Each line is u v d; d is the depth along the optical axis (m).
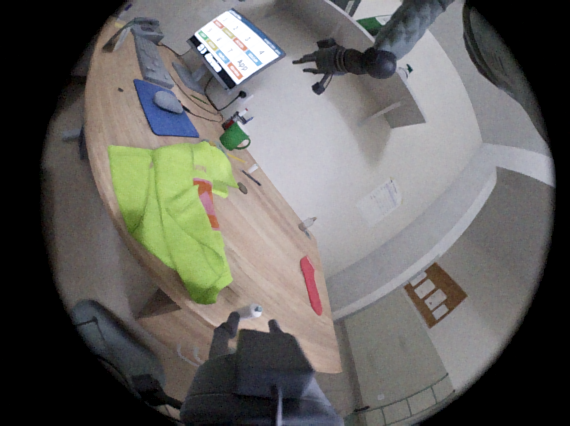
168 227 0.161
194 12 0.454
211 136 0.480
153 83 0.257
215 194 0.332
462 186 0.740
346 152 0.811
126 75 0.144
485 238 1.051
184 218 0.193
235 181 0.454
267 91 0.720
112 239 0.389
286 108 0.748
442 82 0.636
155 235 0.143
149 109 0.218
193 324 0.177
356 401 0.607
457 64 0.504
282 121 0.767
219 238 0.240
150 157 0.188
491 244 0.918
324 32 0.552
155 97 0.227
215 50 0.482
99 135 0.088
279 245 0.467
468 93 0.606
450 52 0.474
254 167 0.609
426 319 1.163
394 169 0.834
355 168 0.835
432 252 0.662
